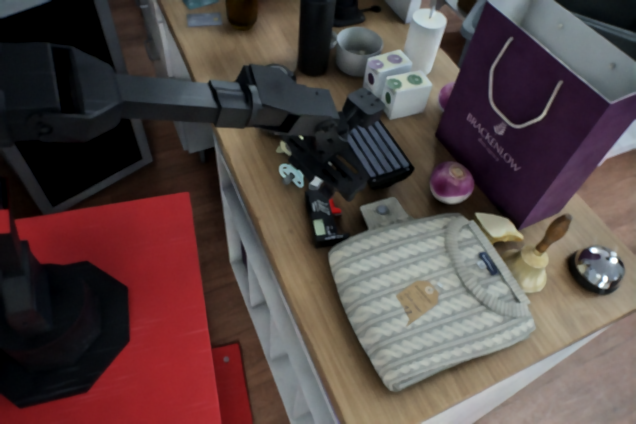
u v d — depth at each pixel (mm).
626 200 2155
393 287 715
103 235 796
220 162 1289
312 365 892
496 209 887
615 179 2229
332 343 711
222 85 502
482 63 807
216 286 1759
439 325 685
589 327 756
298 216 846
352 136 902
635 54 1359
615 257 780
